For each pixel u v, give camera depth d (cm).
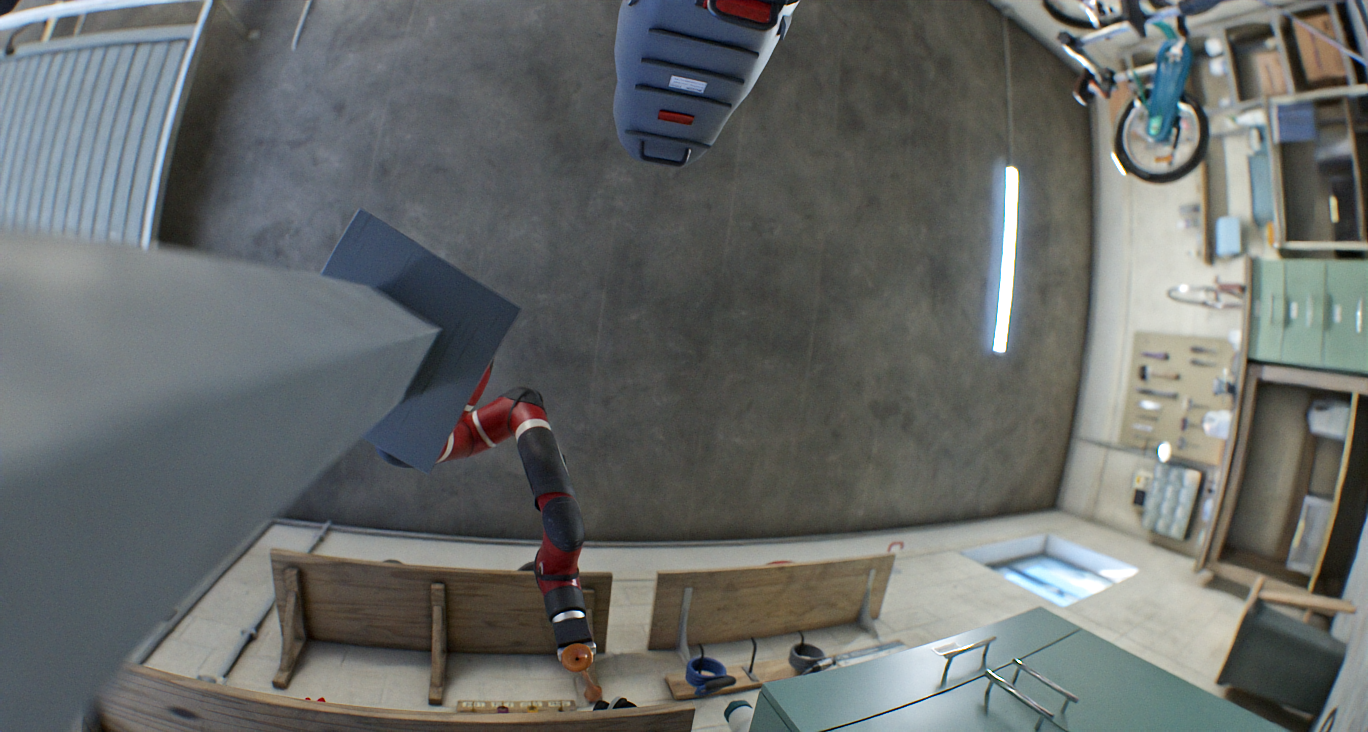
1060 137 293.4
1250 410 166.8
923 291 256.4
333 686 92.5
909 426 263.2
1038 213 287.8
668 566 199.2
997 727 64.5
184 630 87.4
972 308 271.3
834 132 228.1
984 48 259.9
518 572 124.2
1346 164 114.8
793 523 244.6
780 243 224.7
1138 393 275.0
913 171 246.6
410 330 39.8
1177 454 241.1
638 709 71.3
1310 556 126.0
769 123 216.5
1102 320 309.5
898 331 253.0
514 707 102.4
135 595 8.1
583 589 128.3
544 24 179.0
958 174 258.3
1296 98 127.2
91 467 5.5
